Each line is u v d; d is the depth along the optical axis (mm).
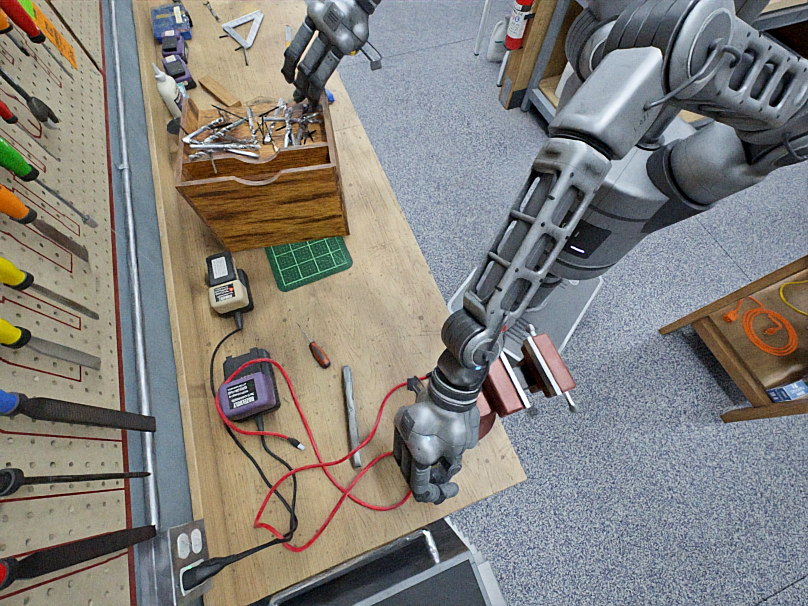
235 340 903
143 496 565
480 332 502
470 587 655
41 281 477
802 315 1710
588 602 1415
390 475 781
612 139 417
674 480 1602
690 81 399
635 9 421
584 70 753
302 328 919
